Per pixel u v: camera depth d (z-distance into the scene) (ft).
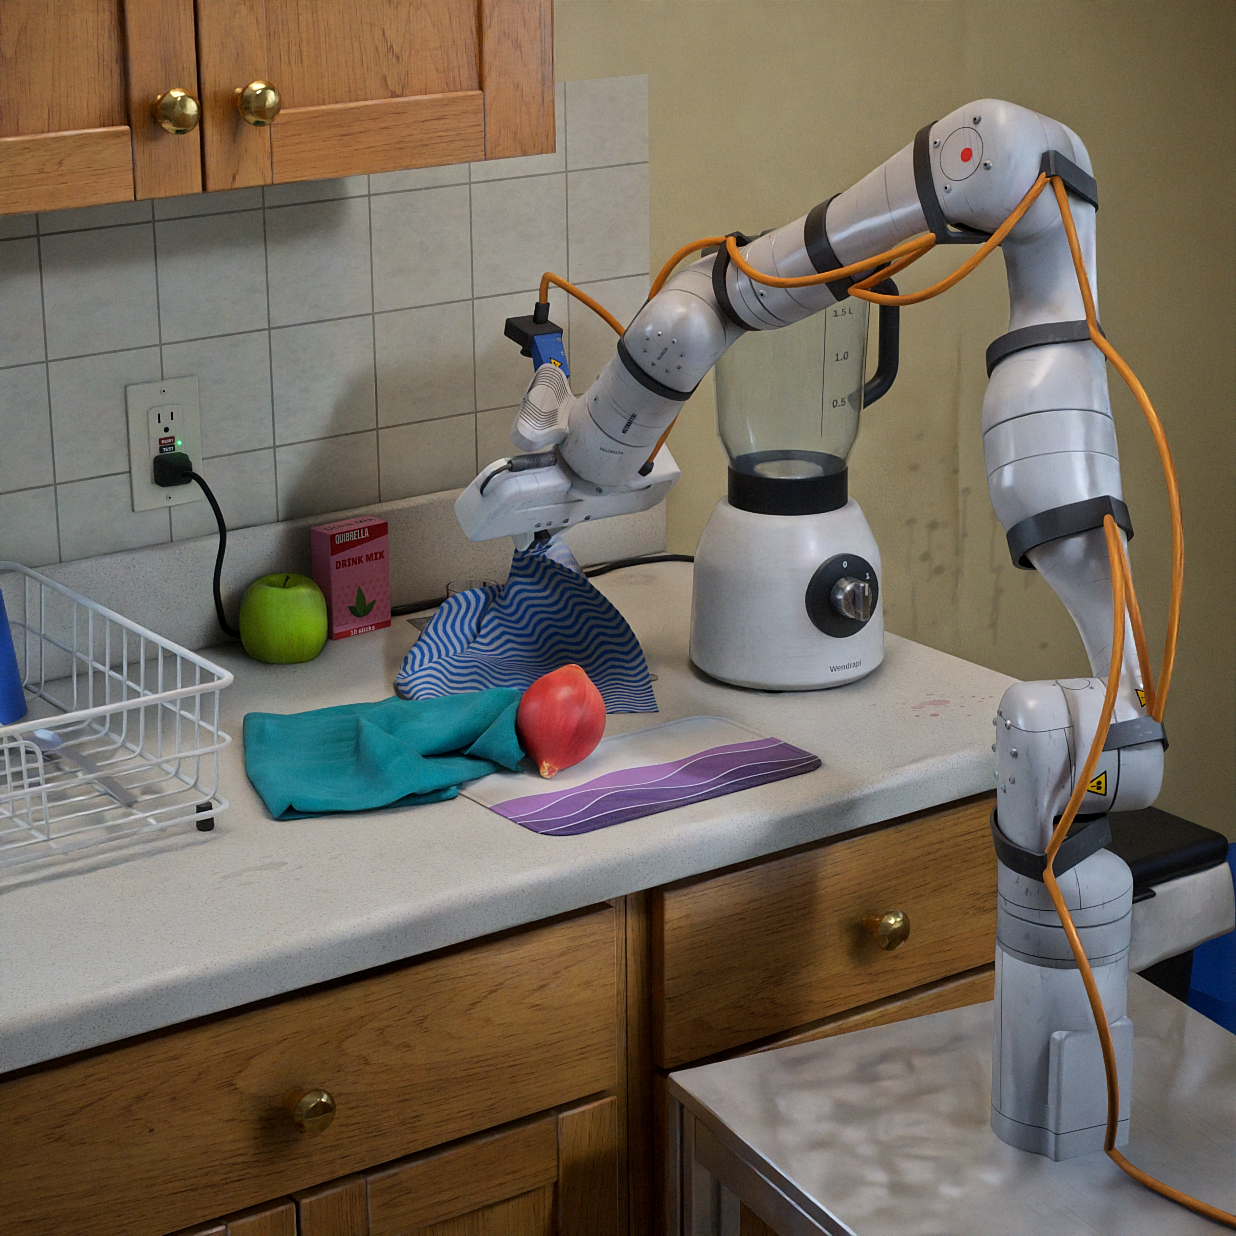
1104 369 6.809
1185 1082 7.115
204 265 8.525
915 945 8.016
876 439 10.203
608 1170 7.553
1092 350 6.789
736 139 9.544
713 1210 7.232
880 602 8.383
